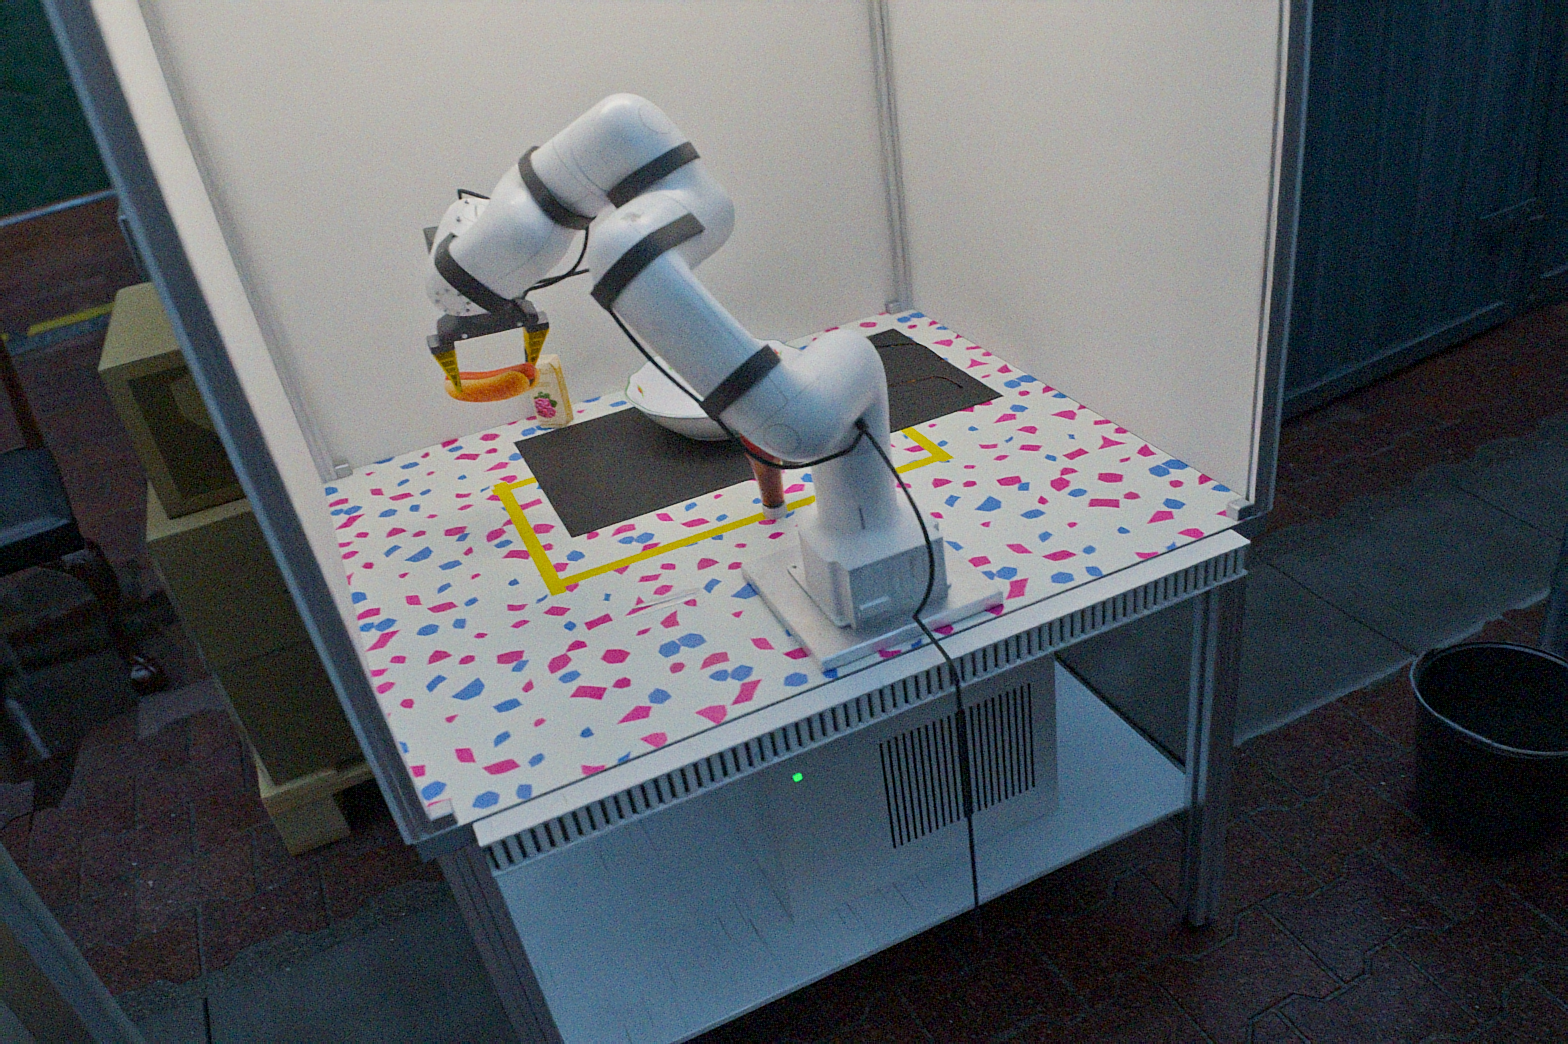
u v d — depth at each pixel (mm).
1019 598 1205
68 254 5715
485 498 1535
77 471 3482
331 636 904
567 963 1470
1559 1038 1434
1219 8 1094
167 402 1655
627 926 1507
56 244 5937
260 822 2092
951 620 1181
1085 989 1603
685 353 1000
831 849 1434
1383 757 1883
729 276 1755
